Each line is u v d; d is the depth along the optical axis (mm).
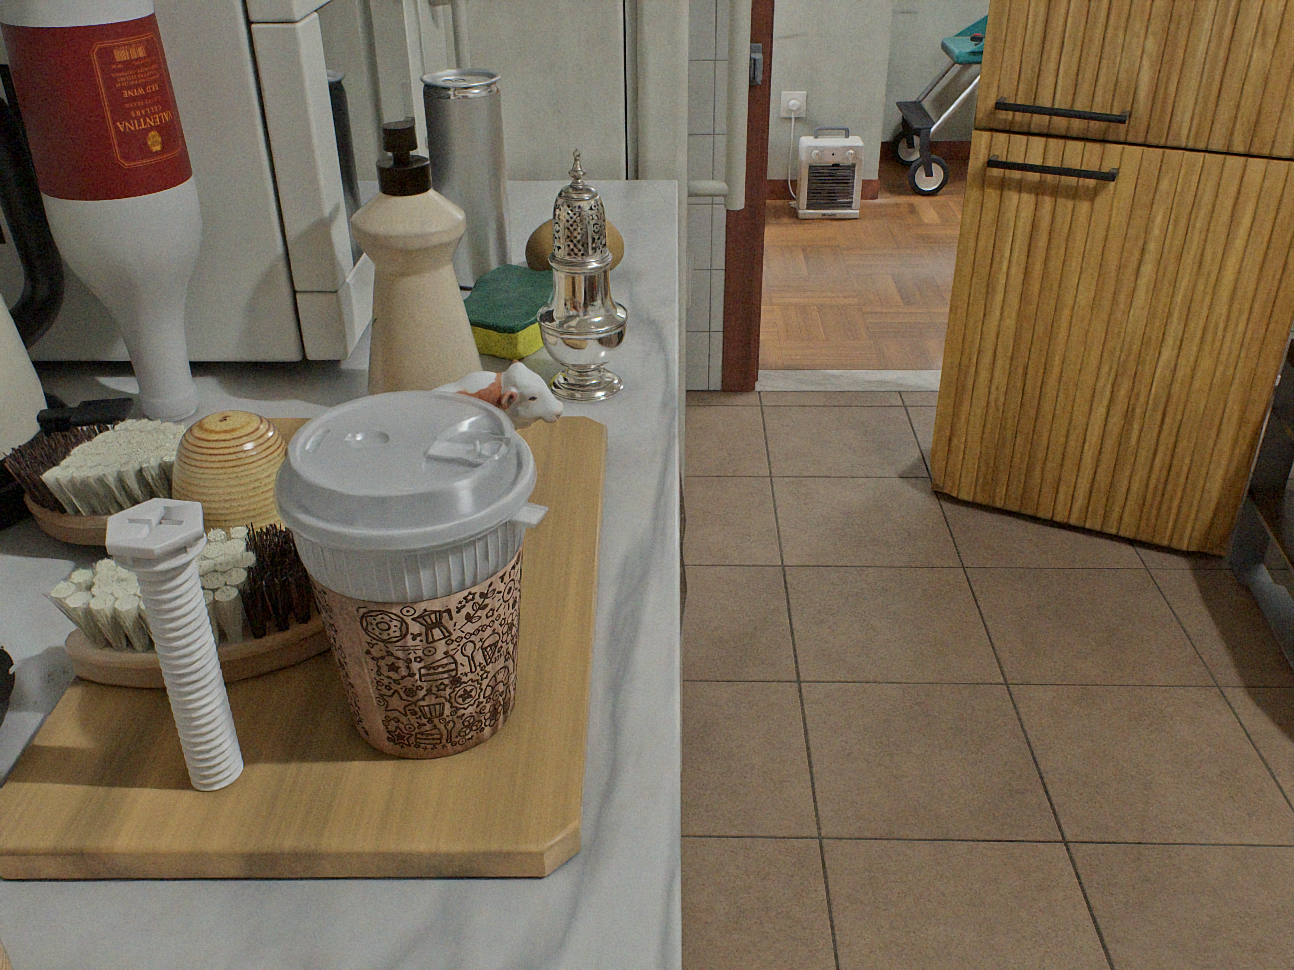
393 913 423
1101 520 2245
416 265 703
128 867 433
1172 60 1847
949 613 2076
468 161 891
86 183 649
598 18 1153
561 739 475
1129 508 2207
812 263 3595
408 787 453
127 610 484
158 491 593
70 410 677
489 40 1166
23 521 652
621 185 1188
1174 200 1936
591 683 524
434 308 719
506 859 429
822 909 1534
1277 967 1456
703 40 2451
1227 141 1864
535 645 527
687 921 1520
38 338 739
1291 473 2480
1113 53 1880
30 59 621
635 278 964
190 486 542
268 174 735
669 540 629
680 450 1392
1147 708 1859
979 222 2098
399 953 408
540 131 1208
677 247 1030
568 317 746
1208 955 1471
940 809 1681
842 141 3861
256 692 502
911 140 4421
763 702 1879
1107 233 2006
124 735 480
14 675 487
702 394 2832
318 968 403
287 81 705
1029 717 1844
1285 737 1801
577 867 439
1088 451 2193
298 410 765
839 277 3491
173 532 398
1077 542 2265
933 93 4443
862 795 1705
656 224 1082
